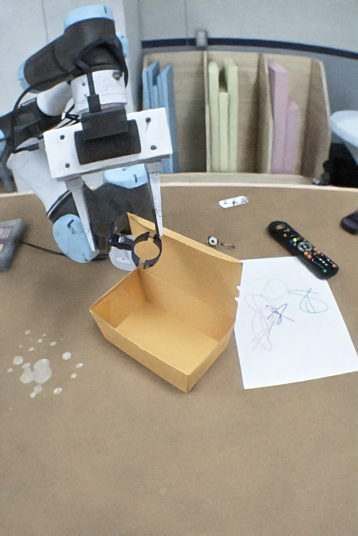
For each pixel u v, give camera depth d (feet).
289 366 1.759
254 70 6.461
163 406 1.643
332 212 2.795
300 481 1.274
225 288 1.632
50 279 2.372
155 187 1.320
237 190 3.102
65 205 1.780
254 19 5.697
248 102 7.004
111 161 1.222
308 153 7.372
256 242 2.541
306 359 1.779
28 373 1.799
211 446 1.465
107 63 1.098
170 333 1.984
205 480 1.336
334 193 3.029
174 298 1.965
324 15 5.350
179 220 2.795
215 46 6.238
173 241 1.678
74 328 2.040
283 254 2.428
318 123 6.393
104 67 1.098
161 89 5.738
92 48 1.010
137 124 1.159
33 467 1.375
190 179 6.790
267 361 1.797
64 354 1.899
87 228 1.320
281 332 1.932
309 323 1.960
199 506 1.239
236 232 2.641
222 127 6.117
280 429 1.494
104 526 1.166
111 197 1.927
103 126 0.963
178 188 3.176
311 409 1.552
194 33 6.061
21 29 4.749
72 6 4.515
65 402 1.666
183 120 7.442
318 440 1.419
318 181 6.098
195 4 5.577
